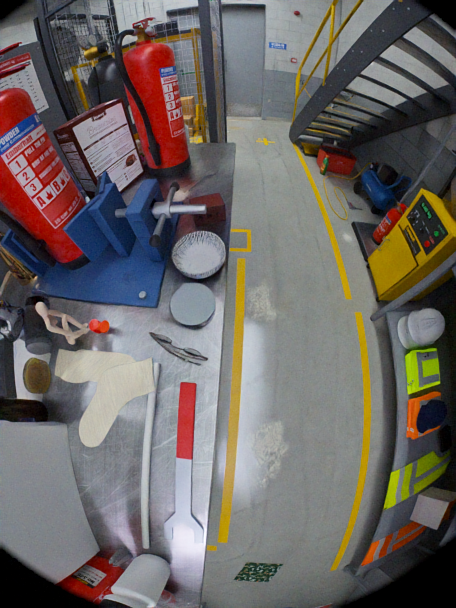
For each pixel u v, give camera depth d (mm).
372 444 765
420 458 496
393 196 1382
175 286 390
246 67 2227
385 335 1100
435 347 826
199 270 399
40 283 399
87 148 373
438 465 400
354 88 1561
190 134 2584
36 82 263
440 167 795
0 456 85
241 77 2422
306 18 1026
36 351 291
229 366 1095
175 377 308
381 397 907
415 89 650
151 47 236
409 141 1052
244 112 3087
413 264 822
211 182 554
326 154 1846
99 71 424
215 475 785
